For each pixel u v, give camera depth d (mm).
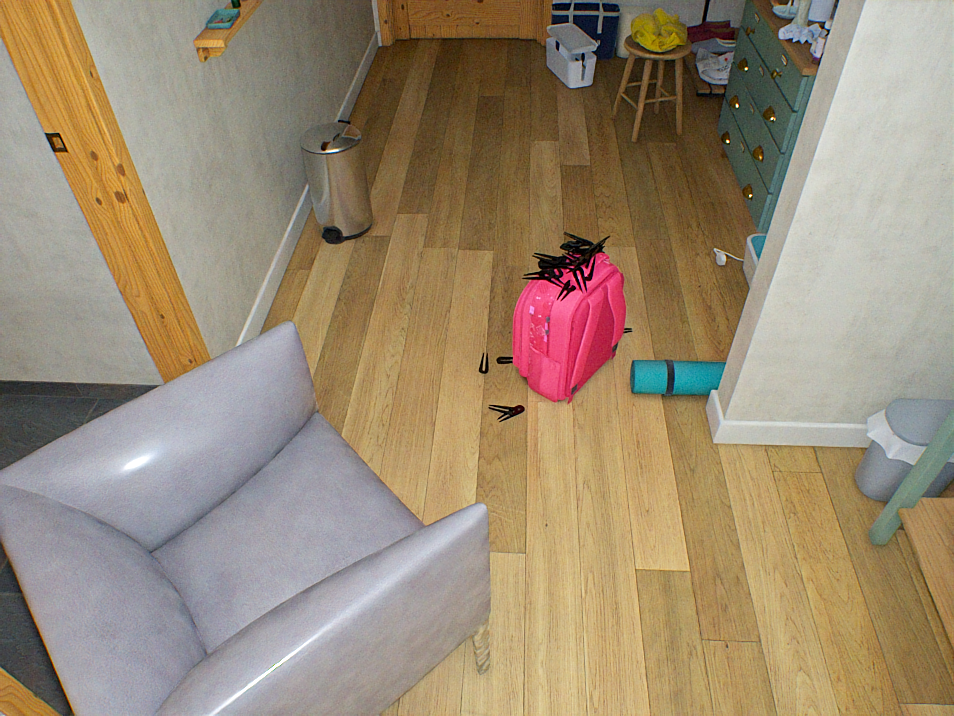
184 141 2031
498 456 2208
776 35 2602
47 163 1778
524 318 2228
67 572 1167
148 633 1139
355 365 2509
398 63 4425
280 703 1073
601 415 2318
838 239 1680
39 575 1151
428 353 2544
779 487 2099
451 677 1725
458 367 2491
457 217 3165
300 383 1634
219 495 1508
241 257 2483
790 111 2489
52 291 2091
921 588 1855
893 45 1356
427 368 2490
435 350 2555
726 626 1799
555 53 4137
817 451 2190
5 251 1992
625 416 2312
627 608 1842
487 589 1418
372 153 3602
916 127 1470
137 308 1975
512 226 3104
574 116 3848
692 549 1960
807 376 2011
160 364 2135
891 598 1838
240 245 2471
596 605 1850
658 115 3837
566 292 2061
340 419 2331
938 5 1299
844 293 1793
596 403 2356
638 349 2535
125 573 1223
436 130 3765
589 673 1724
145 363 2292
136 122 1771
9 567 1961
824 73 1485
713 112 3854
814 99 1536
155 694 1054
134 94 1756
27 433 2315
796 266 1744
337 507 1508
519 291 2783
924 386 2011
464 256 2956
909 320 1842
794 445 2209
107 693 1018
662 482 2123
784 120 2546
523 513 2057
